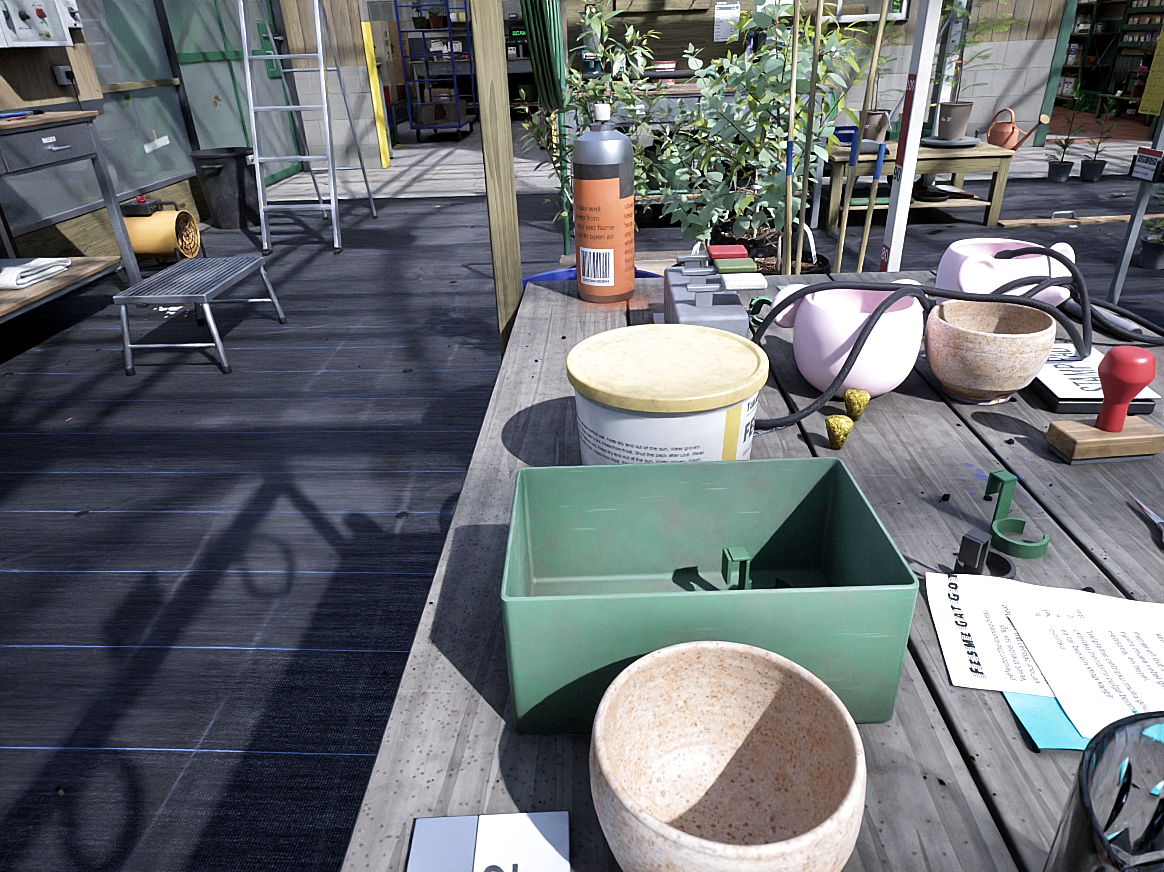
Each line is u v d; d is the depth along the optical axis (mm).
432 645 387
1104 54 9938
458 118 9097
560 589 416
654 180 4739
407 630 1604
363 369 2896
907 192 949
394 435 2401
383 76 8988
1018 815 295
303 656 1546
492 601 415
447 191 6260
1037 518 468
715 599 301
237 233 5084
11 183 7326
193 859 1170
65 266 3424
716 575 421
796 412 575
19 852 1193
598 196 814
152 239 4082
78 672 1530
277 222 5361
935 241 4300
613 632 308
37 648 1596
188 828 1216
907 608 304
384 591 1720
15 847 1200
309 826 1211
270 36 4565
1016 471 518
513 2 11169
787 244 1264
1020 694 345
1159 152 2377
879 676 320
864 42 6908
